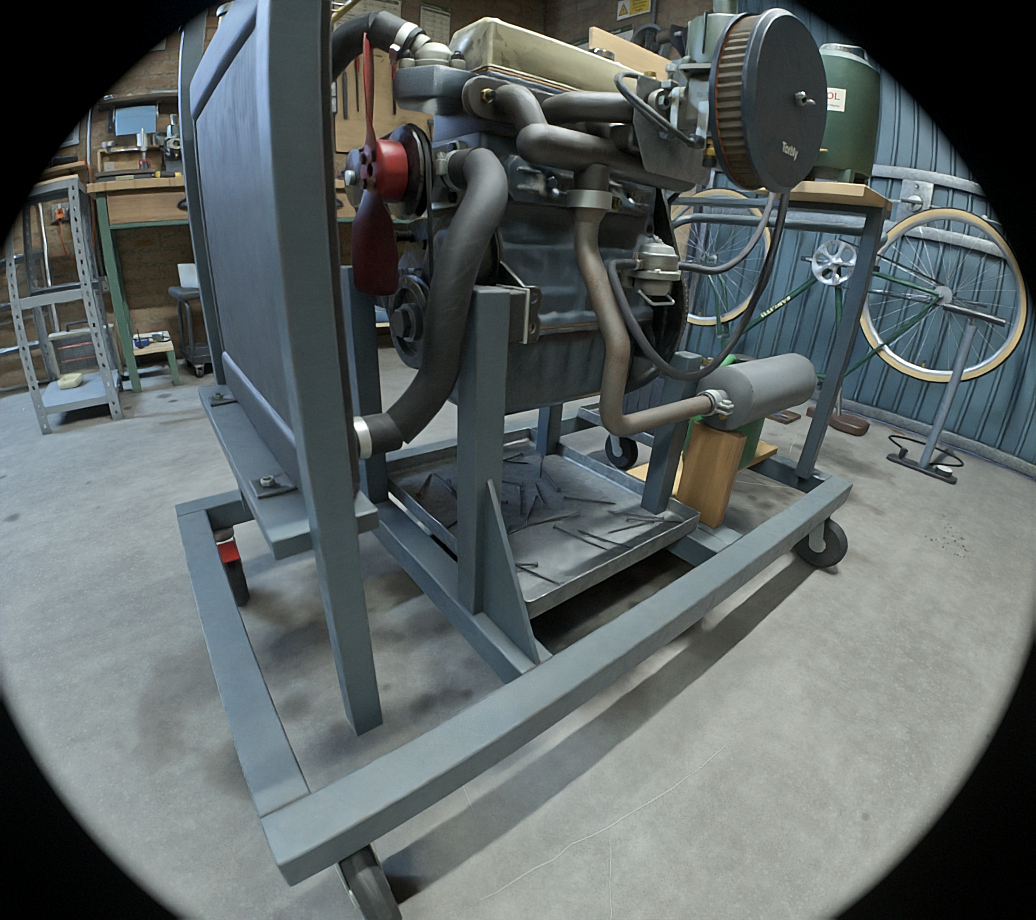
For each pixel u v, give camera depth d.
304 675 0.765
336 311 0.343
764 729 0.704
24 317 1.975
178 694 0.706
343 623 0.398
